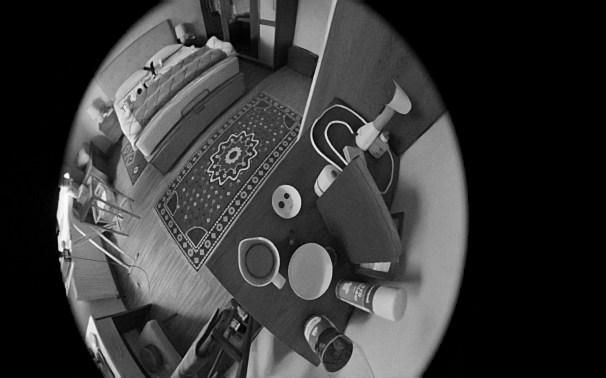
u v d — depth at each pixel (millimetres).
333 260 375
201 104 1260
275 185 424
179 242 1263
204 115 1391
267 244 319
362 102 483
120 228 1165
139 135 903
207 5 1195
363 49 297
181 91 1017
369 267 315
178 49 1334
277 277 276
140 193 1391
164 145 1176
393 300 152
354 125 501
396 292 155
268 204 411
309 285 342
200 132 1573
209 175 1420
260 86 1793
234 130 1559
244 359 366
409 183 360
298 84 1832
